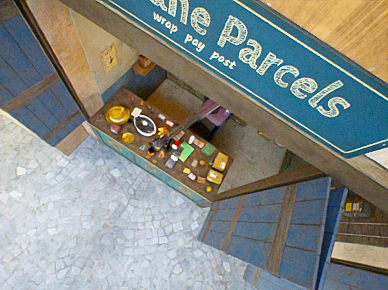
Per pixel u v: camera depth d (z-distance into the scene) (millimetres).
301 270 666
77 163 2746
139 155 2131
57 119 1739
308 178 919
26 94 1321
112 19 749
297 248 736
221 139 3482
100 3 722
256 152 3562
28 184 2508
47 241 2338
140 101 2386
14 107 1305
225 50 609
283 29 481
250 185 1459
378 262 1395
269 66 577
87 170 2745
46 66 1322
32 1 1027
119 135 2160
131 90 2676
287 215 880
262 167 3473
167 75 3570
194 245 2721
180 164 2209
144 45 772
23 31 1073
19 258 2220
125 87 2473
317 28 457
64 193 2569
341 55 465
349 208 1726
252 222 1139
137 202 2749
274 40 512
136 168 2923
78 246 2396
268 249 878
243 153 3485
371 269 1415
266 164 3518
